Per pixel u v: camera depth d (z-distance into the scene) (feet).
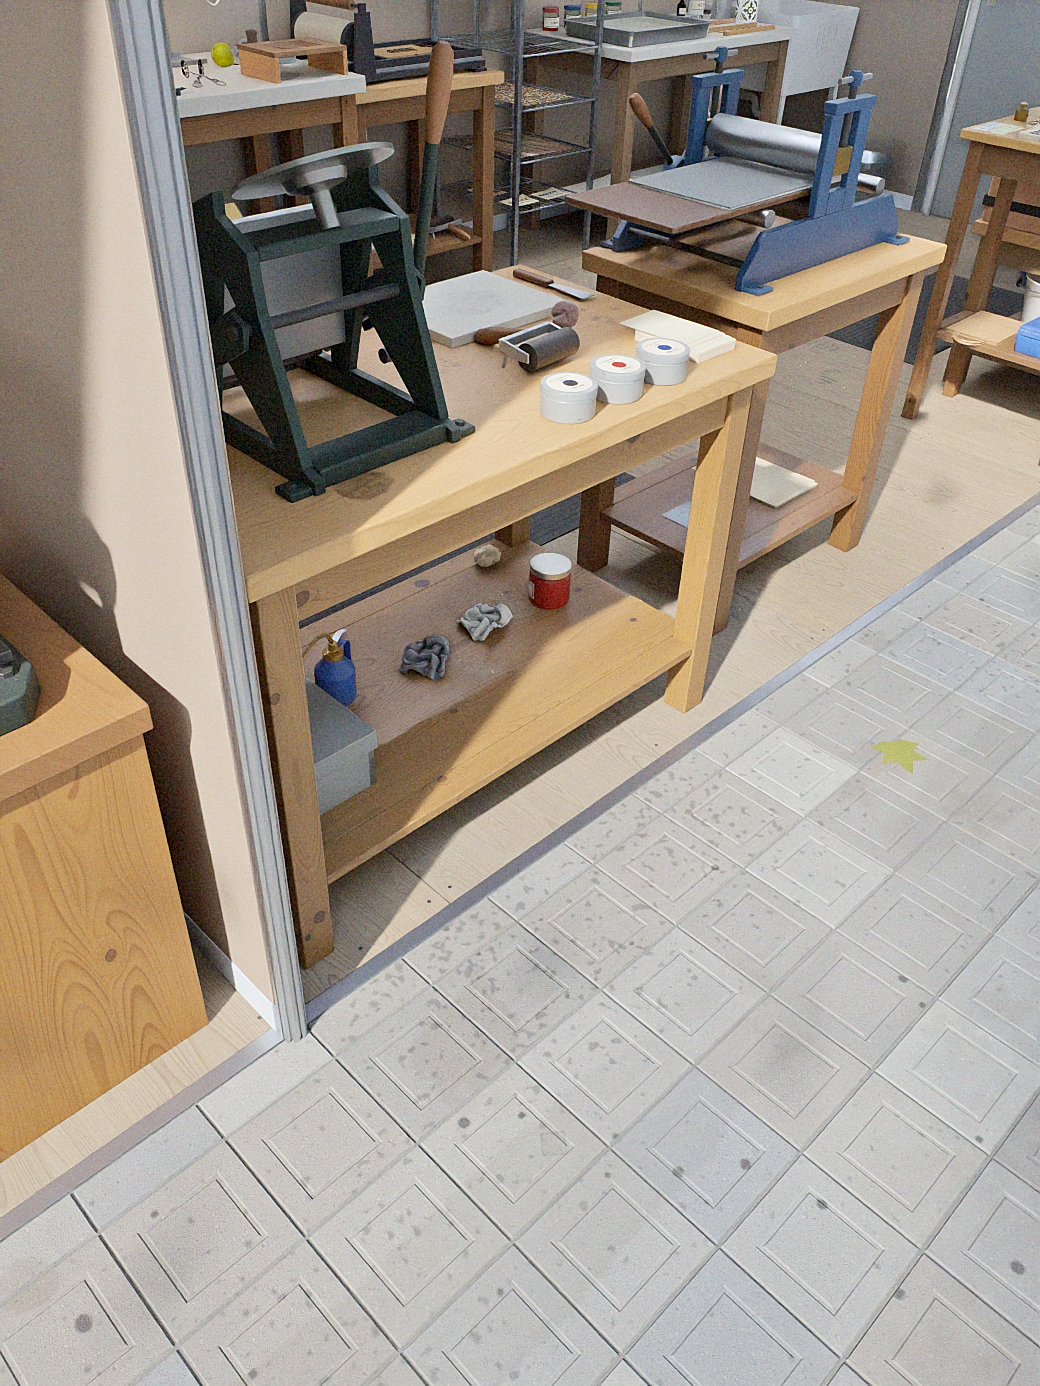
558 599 7.994
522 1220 5.132
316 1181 5.247
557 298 7.057
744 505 8.256
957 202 10.962
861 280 7.803
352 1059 5.765
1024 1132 5.564
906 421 12.241
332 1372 4.614
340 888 6.676
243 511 4.922
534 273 7.471
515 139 14.575
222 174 13.807
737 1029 5.986
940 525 10.423
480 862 6.880
